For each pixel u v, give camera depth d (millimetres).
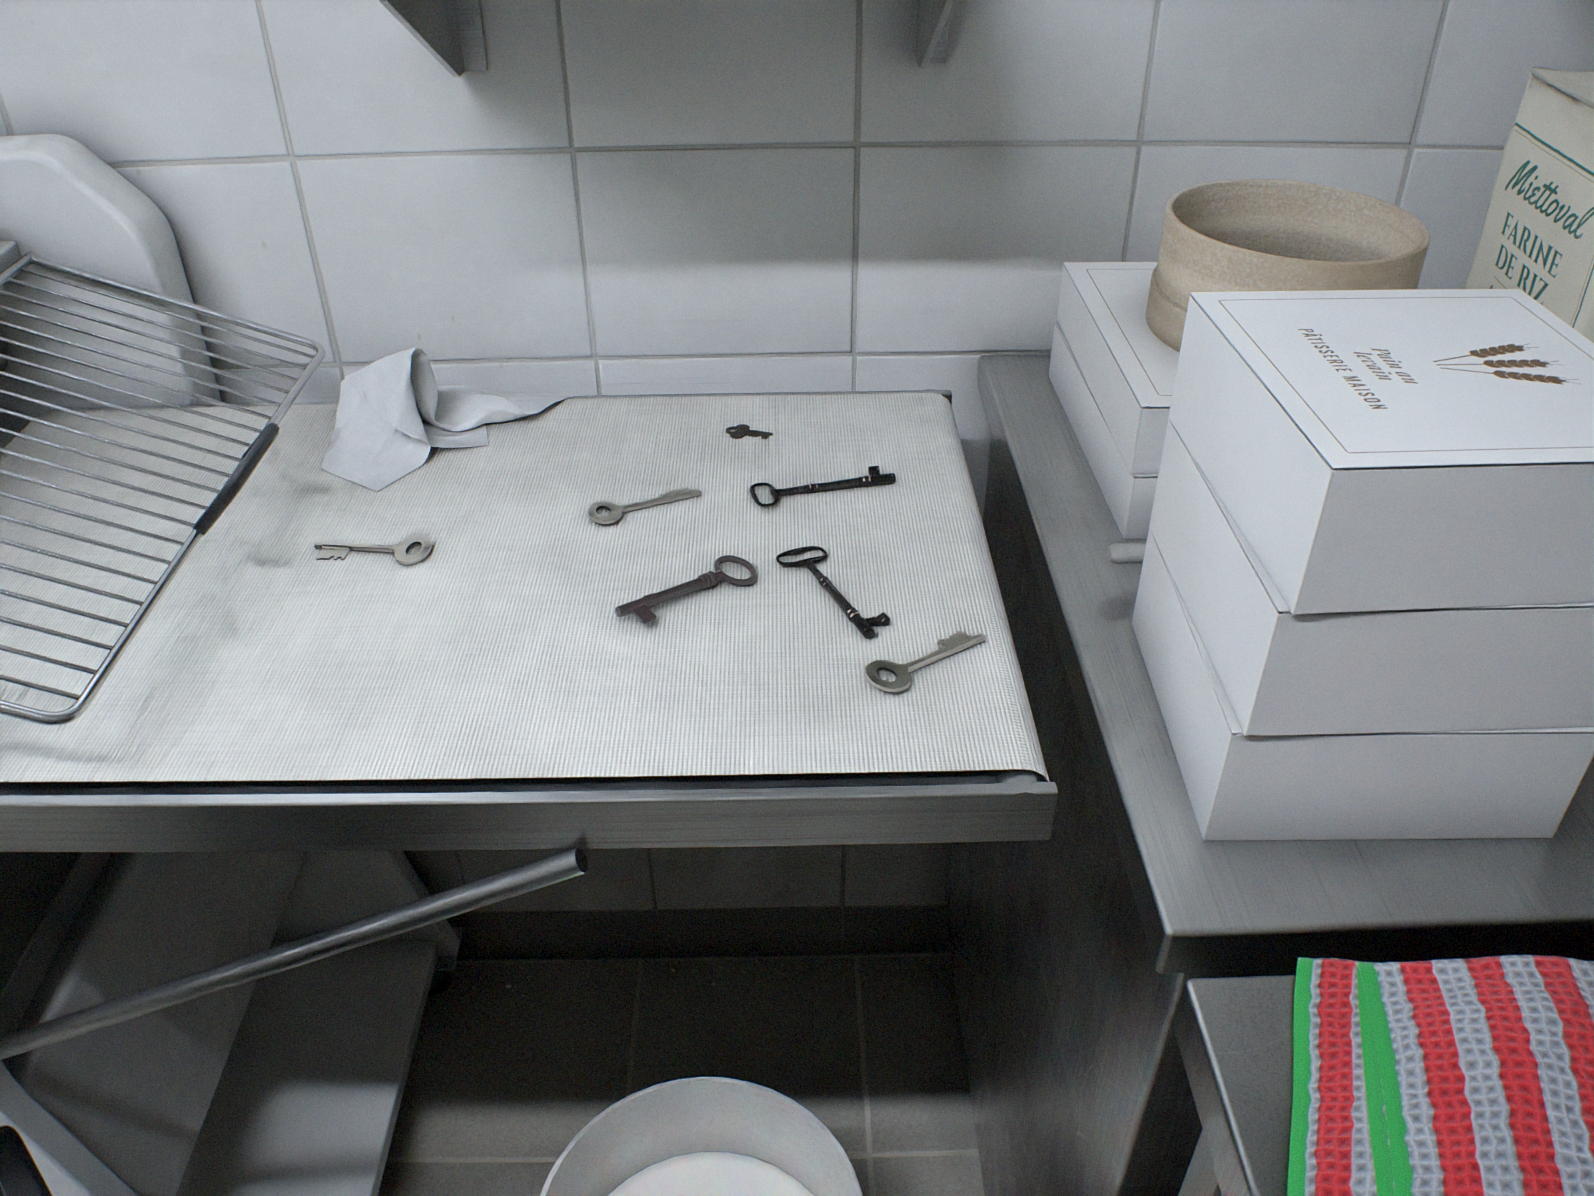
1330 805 662
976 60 1038
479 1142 1490
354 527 950
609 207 1107
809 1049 1596
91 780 723
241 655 821
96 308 1080
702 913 1663
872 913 1669
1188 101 1059
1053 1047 972
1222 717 648
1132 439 889
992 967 1264
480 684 795
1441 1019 541
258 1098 1400
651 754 740
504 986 1679
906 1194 1434
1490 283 997
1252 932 629
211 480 1012
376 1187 1326
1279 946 635
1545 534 561
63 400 1131
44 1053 922
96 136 1058
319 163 1078
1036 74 1046
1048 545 921
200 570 904
